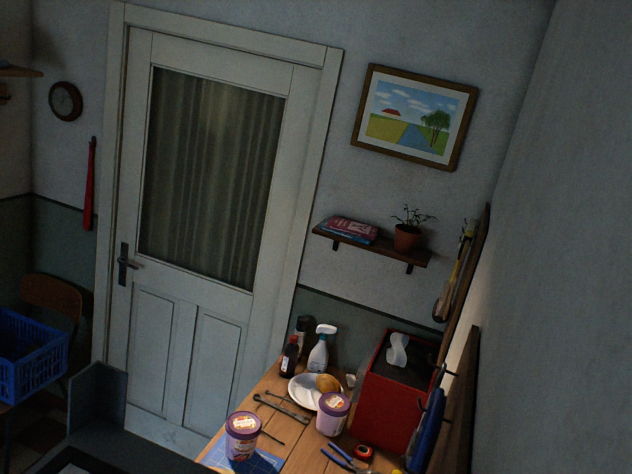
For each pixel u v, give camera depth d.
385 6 1.693
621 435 0.204
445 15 1.643
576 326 0.311
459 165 1.756
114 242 2.340
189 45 1.962
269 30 1.836
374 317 2.014
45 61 2.176
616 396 0.220
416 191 1.827
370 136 1.808
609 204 0.321
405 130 1.764
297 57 1.819
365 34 1.737
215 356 2.342
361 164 1.864
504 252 0.834
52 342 2.228
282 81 1.885
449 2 1.629
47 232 2.437
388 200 1.869
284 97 1.906
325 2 1.749
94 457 0.422
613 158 0.345
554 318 0.371
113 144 2.167
